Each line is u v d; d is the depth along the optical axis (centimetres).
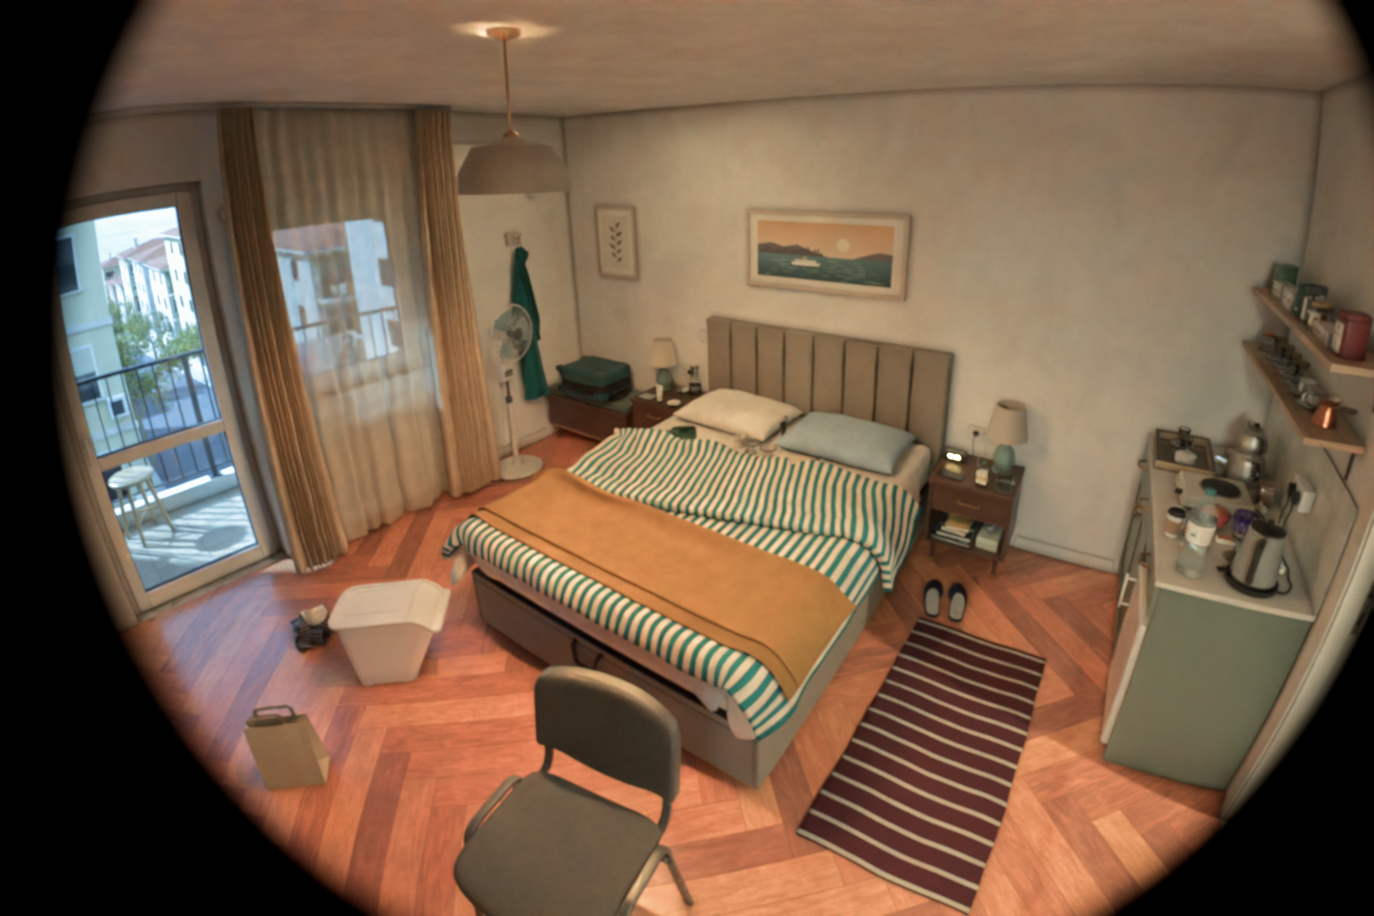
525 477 434.6
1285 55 164.4
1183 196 262.7
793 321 396.2
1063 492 325.7
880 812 196.2
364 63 200.7
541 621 254.1
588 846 144.9
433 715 234.6
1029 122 292.7
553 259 482.5
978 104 303.9
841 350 372.0
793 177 371.7
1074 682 247.7
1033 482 333.9
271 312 287.1
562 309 498.0
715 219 411.2
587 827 150.6
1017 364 324.4
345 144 313.8
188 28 123.7
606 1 142.7
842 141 349.1
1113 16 146.1
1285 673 165.4
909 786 205.6
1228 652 175.9
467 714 236.5
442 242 363.2
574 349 515.6
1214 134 249.3
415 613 246.4
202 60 161.1
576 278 502.6
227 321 294.4
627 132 435.6
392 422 373.6
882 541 260.2
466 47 188.2
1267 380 209.5
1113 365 297.2
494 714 237.4
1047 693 243.3
